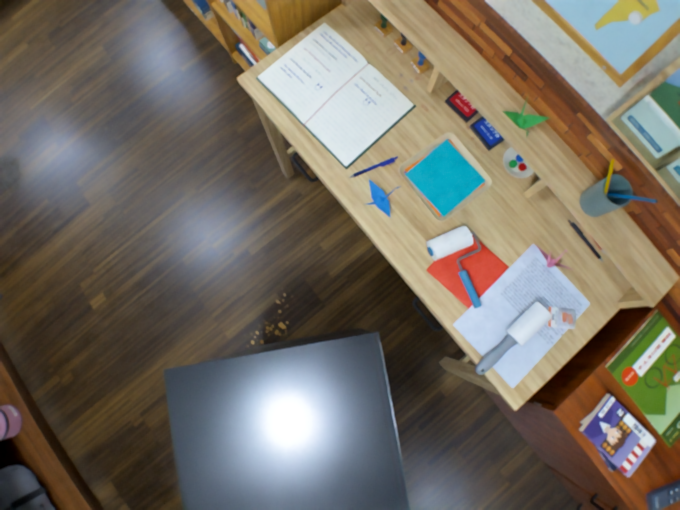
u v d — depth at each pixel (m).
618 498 0.930
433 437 1.639
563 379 1.046
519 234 1.026
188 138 1.888
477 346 0.980
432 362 1.690
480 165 1.038
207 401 0.749
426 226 1.035
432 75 1.030
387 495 0.714
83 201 1.848
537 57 0.827
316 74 1.100
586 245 1.017
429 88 1.083
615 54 0.670
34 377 1.712
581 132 0.869
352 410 0.741
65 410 1.685
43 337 1.742
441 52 0.976
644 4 0.561
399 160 1.067
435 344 1.703
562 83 0.816
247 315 1.741
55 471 1.526
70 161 1.885
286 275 1.767
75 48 1.998
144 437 1.661
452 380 1.676
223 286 1.765
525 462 1.610
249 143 1.876
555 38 0.769
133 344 1.730
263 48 1.484
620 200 0.840
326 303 1.742
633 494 0.897
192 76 1.944
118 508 1.610
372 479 0.719
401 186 1.054
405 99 1.087
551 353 0.973
